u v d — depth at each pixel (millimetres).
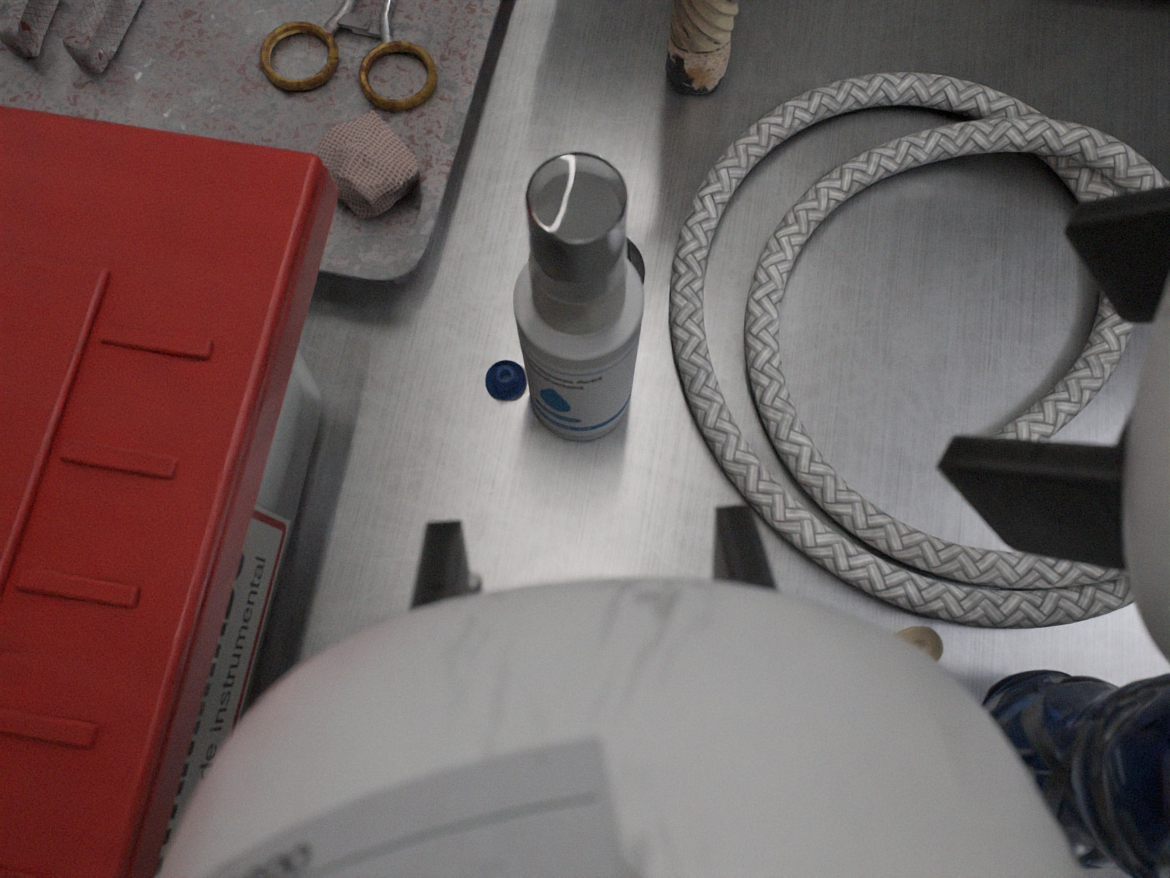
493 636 66
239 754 67
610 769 54
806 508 254
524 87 291
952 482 105
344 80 290
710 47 269
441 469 256
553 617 67
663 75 293
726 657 63
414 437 258
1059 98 292
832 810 53
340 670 69
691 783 54
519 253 274
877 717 61
